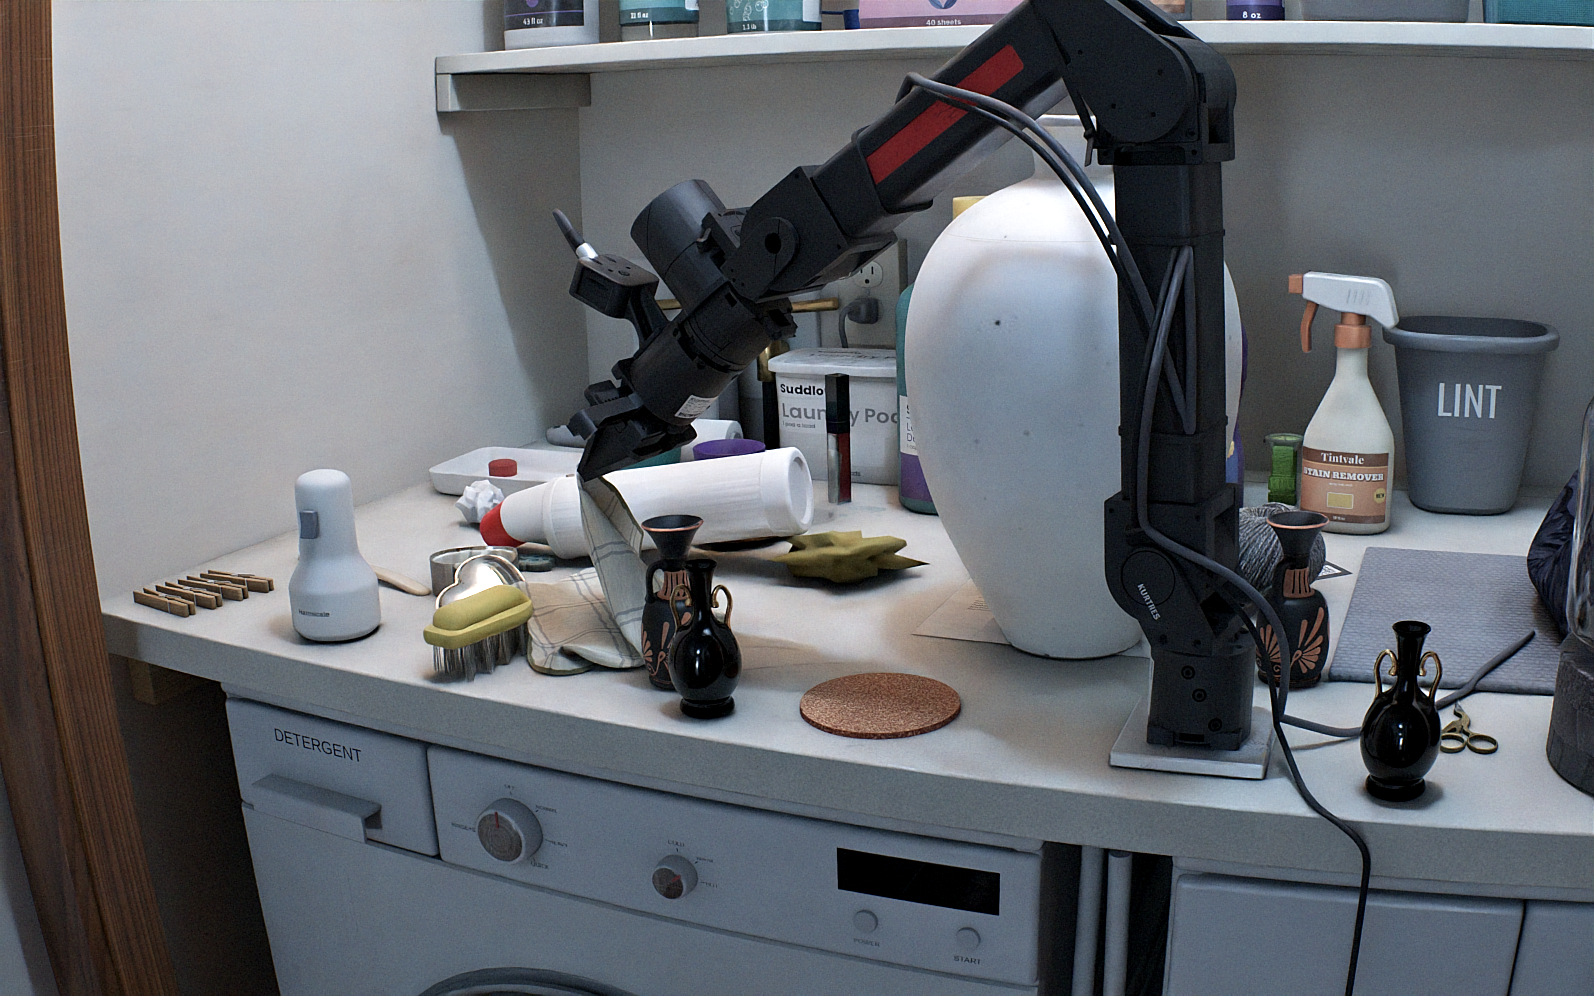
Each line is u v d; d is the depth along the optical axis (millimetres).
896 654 1029
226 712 1276
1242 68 1487
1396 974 814
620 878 1021
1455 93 1406
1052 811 813
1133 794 796
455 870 1089
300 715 1128
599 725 922
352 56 1409
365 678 996
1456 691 890
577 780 1023
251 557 1267
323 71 1371
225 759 1273
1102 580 959
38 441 988
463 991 1081
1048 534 943
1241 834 772
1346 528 1266
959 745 873
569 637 1061
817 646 1048
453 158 1571
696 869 994
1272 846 766
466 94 1553
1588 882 699
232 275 1276
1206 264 802
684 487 1205
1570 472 1416
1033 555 956
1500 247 1412
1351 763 814
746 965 997
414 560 1263
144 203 1172
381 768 1095
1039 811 816
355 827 1083
